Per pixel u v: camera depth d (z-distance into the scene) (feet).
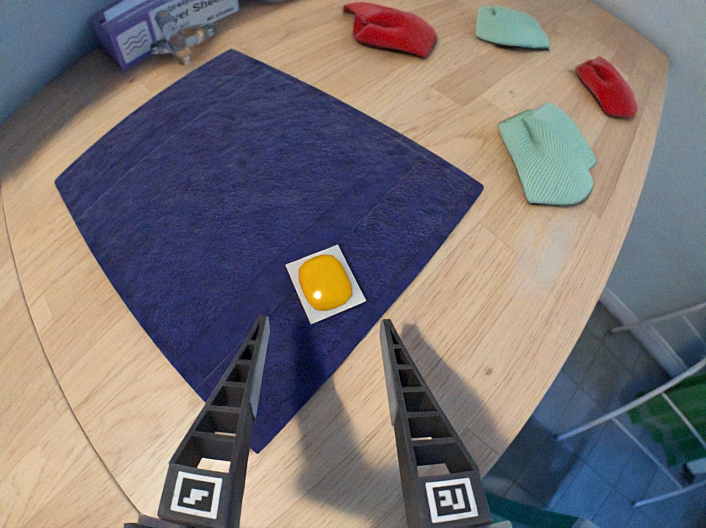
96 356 0.680
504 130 0.970
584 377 3.573
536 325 0.774
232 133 0.979
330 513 0.577
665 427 2.348
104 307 0.736
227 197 0.876
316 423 0.663
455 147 1.009
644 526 2.532
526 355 0.741
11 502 0.436
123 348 0.697
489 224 0.893
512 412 0.682
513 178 0.971
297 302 0.762
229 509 0.307
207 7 1.253
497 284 0.818
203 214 0.851
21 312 0.699
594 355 3.698
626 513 2.688
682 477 2.778
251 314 0.745
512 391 0.703
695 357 3.041
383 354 0.591
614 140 1.113
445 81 1.159
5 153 0.971
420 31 1.172
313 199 0.884
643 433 3.187
